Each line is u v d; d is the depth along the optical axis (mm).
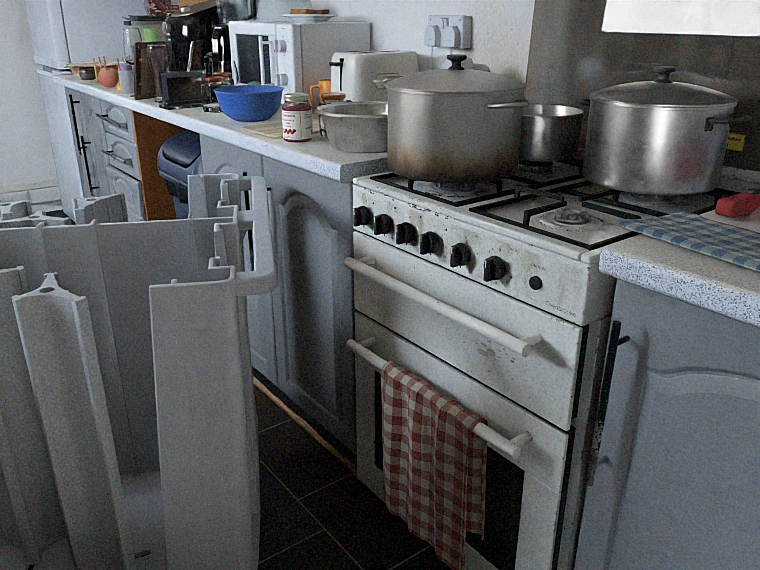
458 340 1220
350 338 1580
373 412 1527
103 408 1071
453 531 1255
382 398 1356
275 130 1721
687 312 866
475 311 1164
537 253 1021
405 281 1309
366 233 1385
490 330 1059
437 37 1866
